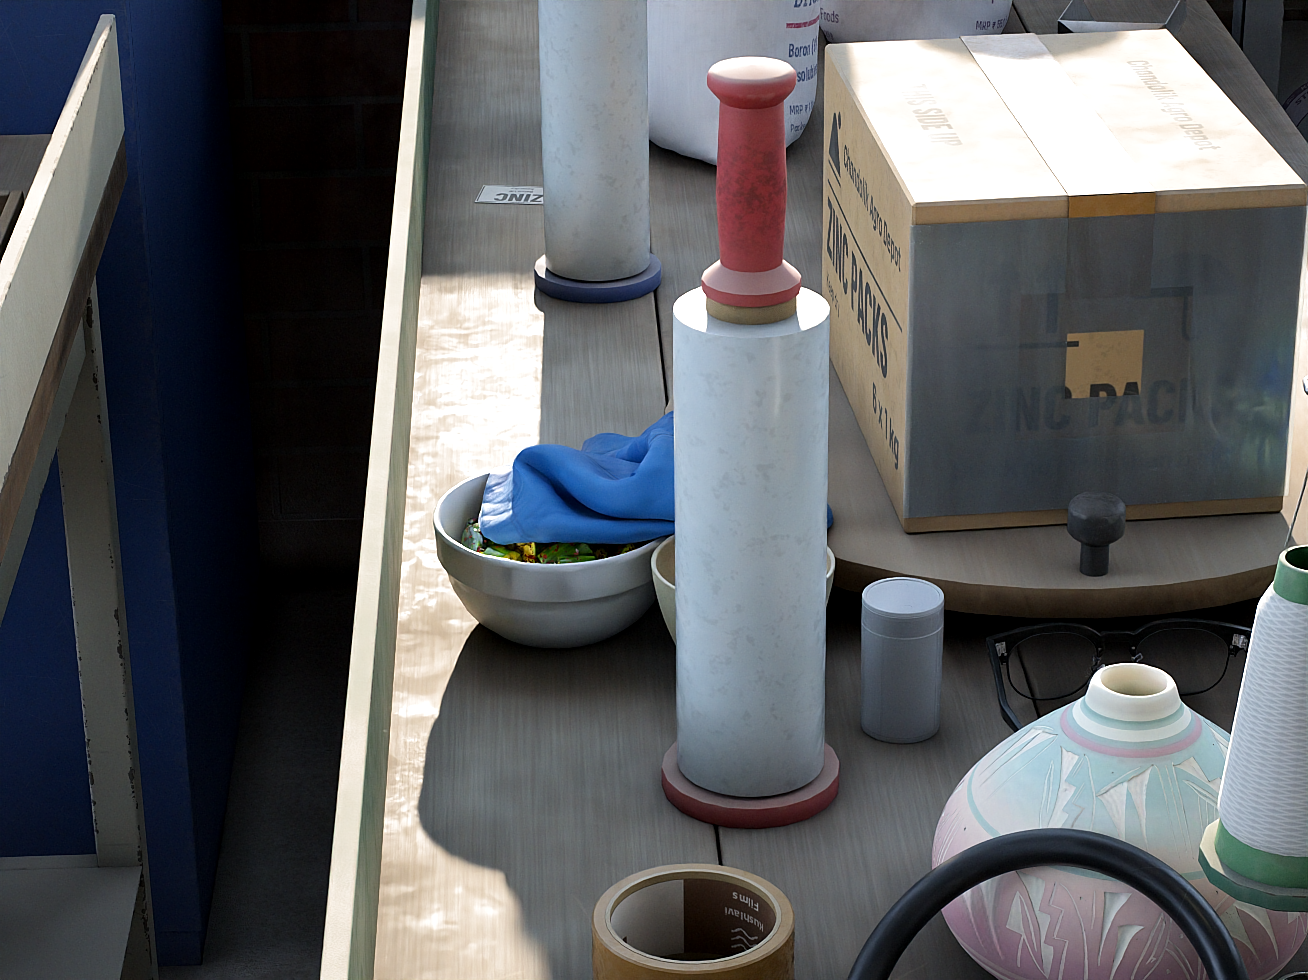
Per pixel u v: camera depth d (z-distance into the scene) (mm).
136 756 2833
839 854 1594
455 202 2474
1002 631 1811
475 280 2321
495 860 1592
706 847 1601
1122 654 1784
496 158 2568
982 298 1759
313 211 3626
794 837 1609
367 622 1610
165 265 2898
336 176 3610
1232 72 2754
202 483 3158
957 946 1517
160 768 2972
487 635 1813
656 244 2385
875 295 1861
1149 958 1415
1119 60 1965
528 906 1553
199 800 3054
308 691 3568
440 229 2420
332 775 3397
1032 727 1491
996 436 1795
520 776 1668
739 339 1514
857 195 1905
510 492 1816
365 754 1489
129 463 2842
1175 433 1807
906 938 1425
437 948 1520
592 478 1772
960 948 1516
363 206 3626
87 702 2782
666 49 2520
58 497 2853
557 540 1771
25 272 2111
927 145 1822
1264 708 1247
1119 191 1746
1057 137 1830
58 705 2940
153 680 2934
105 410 2695
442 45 2851
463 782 1663
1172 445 1810
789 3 2517
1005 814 1454
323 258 3650
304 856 3248
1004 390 1784
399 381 1932
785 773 1617
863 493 1869
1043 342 1775
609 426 2079
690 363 1534
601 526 1765
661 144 2559
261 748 3452
